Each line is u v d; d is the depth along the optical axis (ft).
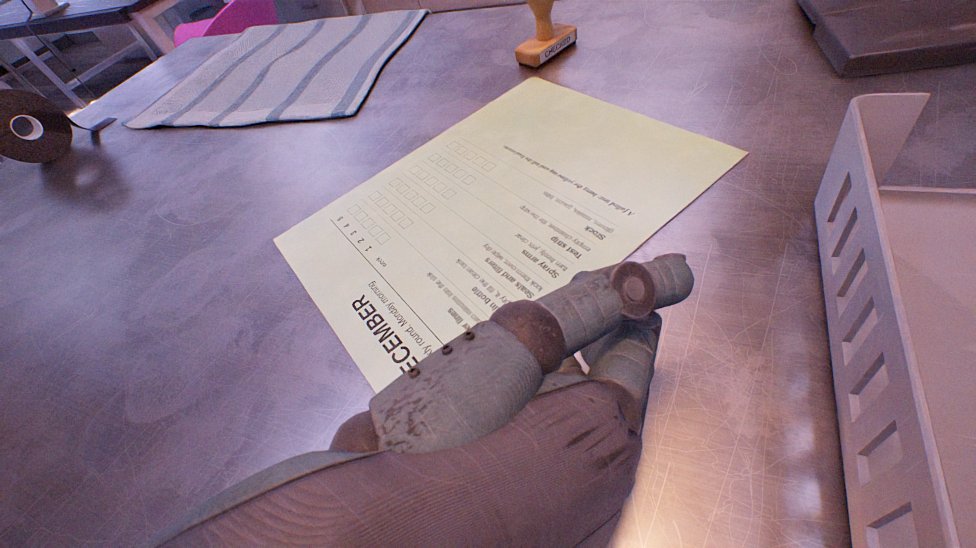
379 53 1.736
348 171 1.265
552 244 0.905
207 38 2.478
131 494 0.757
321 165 1.319
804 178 0.878
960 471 0.522
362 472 0.263
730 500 0.564
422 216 1.054
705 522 0.555
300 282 1.008
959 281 0.666
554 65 1.398
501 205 1.017
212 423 0.814
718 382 0.662
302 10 10.047
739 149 0.963
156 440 0.817
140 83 2.220
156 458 0.792
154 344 0.983
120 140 1.794
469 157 1.168
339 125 1.458
